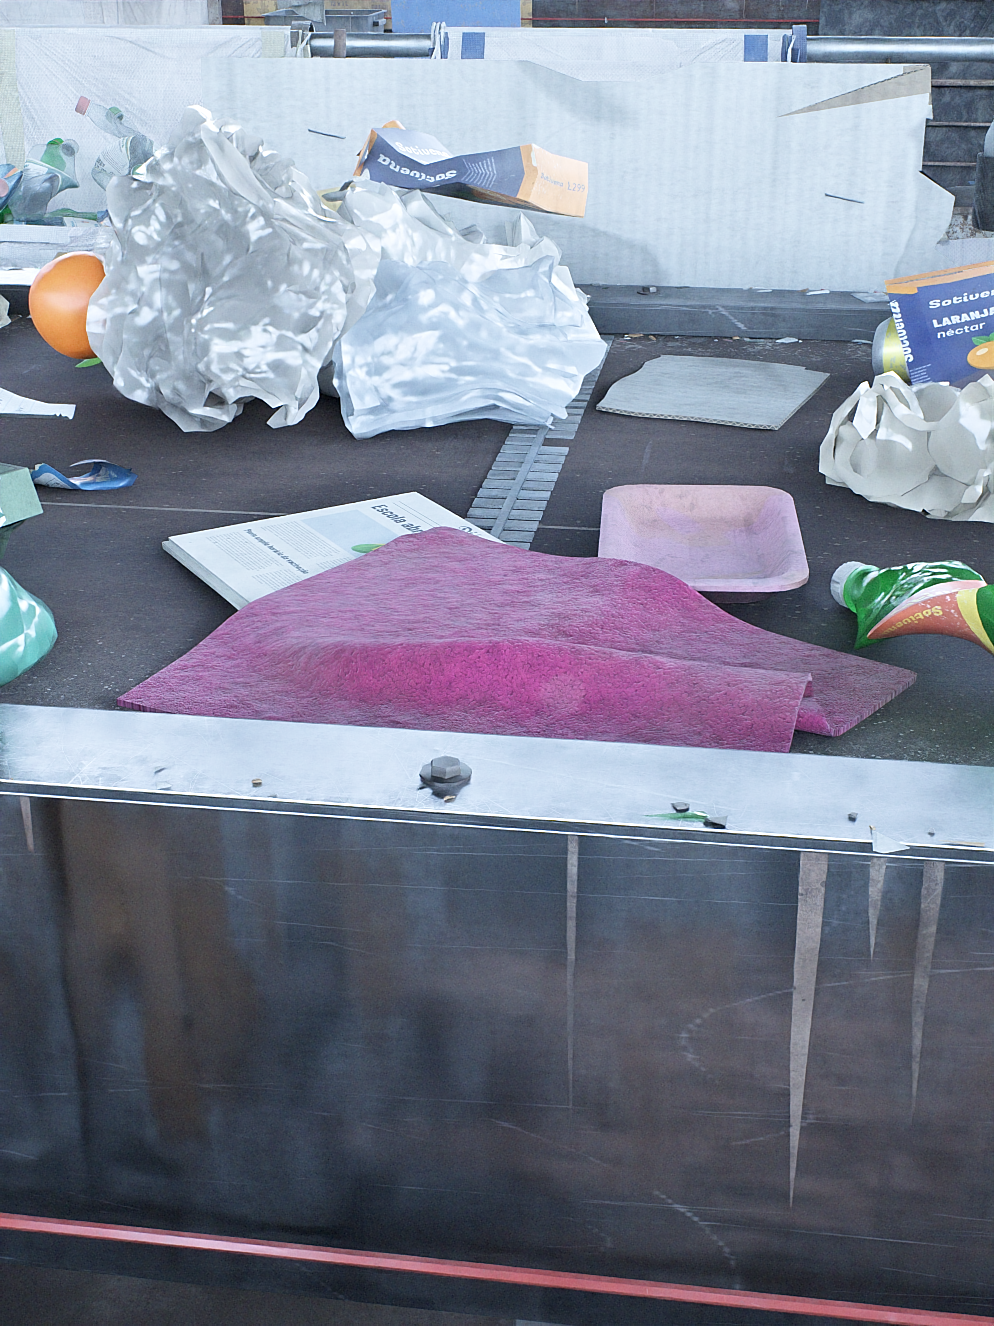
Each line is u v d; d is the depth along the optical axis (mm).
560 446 1513
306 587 1170
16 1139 970
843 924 838
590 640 1103
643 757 899
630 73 2641
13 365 1774
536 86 1921
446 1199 941
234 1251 911
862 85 1871
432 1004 892
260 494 1398
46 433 1555
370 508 1330
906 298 1664
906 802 854
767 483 1419
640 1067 888
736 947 852
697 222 1946
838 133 1892
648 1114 899
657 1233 929
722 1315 945
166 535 1311
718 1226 921
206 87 1975
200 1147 952
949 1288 915
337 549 1248
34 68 3393
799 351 1814
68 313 1651
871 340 1845
